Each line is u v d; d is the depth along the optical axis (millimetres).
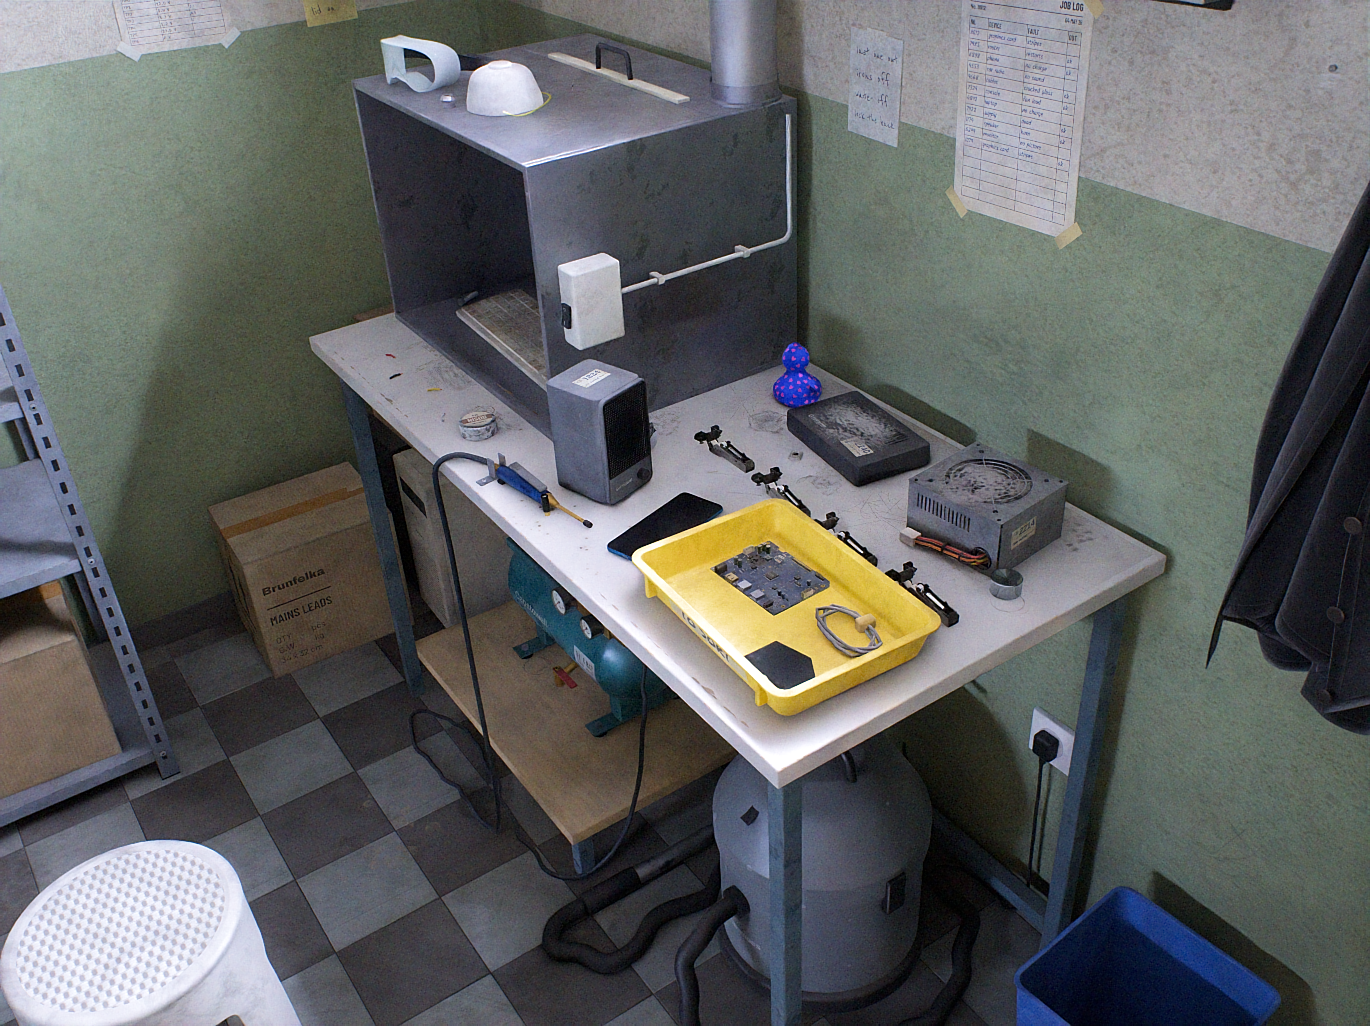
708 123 1849
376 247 2872
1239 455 1517
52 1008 1576
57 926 1685
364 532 2812
